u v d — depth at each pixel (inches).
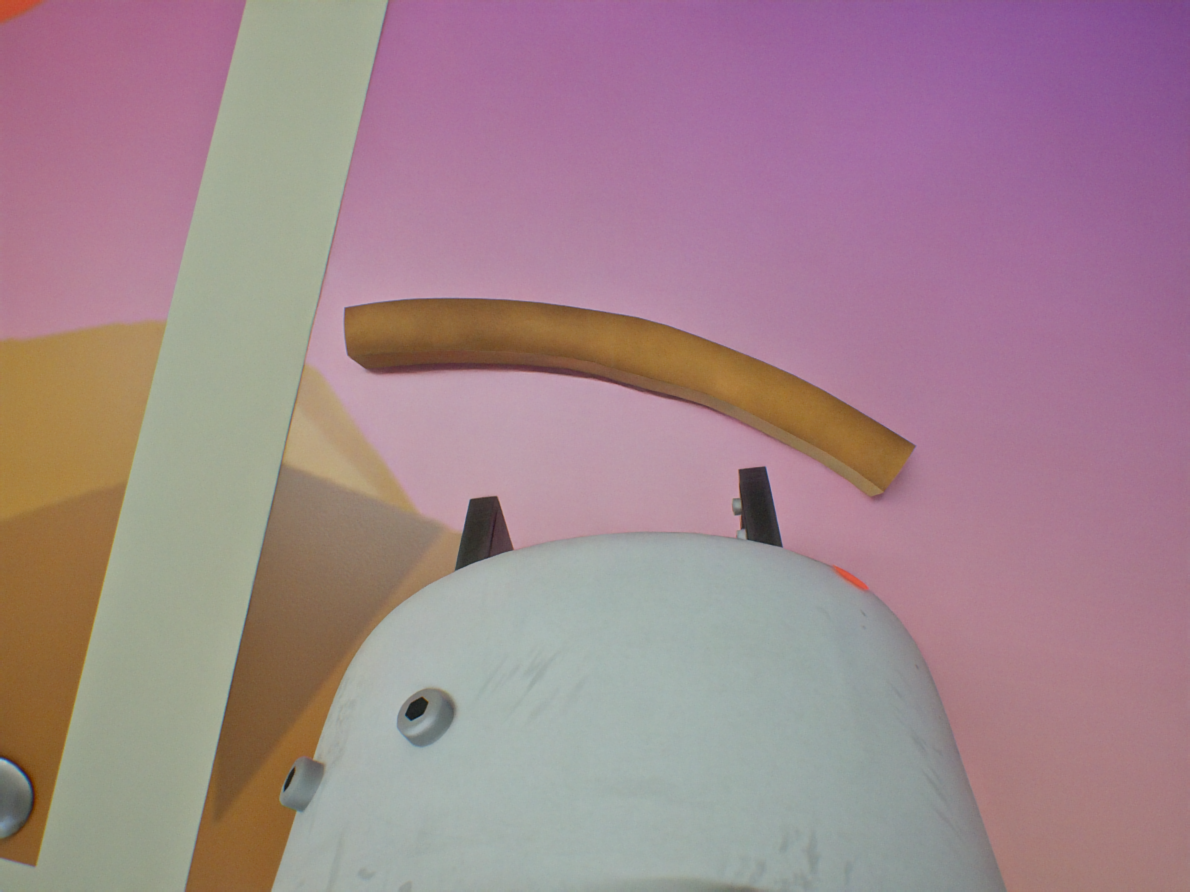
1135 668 6.69
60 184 7.79
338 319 7.46
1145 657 6.69
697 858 2.73
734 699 3.23
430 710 3.31
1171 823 6.55
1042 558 6.83
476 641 3.64
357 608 7.19
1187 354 6.90
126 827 7.14
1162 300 6.96
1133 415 6.88
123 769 7.19
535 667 3.43
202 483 7.39
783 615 3.62
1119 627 6.73
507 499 7.19
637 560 3.84
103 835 7.14
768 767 3.02
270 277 7.53
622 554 3.90
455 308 6.90
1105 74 7.18
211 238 7.61
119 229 7.70
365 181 7.57
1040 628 6.77
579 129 7.48
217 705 7.18
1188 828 6.54
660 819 2.84
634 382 7.07
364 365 7.26
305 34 7.75
